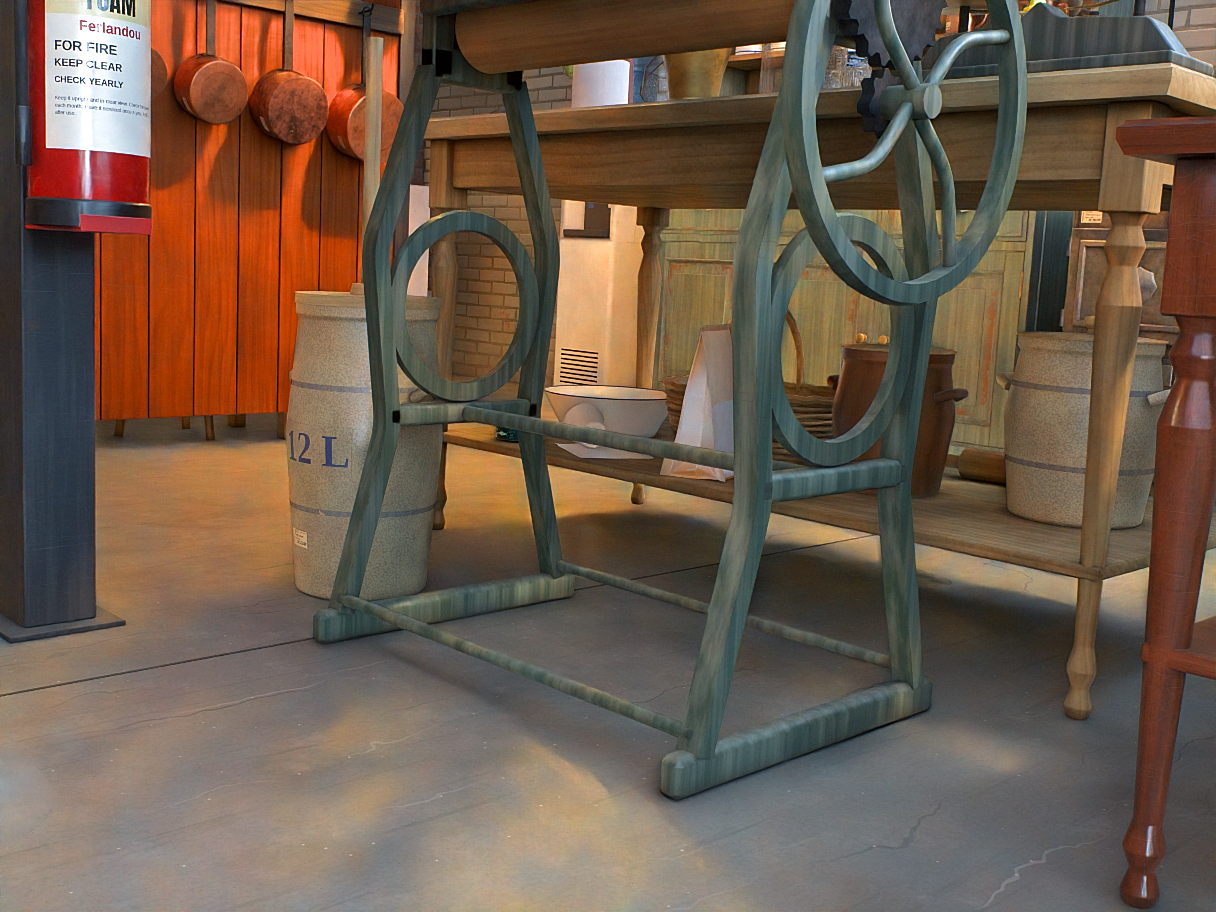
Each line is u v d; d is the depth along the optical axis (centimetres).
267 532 251.4
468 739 148.2
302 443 201.0
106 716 149.6
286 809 127.1
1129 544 178.2
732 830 127.5
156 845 118.1
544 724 154.3
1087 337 185.9
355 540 182.8
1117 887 119.5
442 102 615.0
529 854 120.1
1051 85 157.5
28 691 156.5
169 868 113.9
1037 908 114.7
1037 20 171.5
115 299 329.0
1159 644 112.0
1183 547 110.0
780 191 131.6
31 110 159.5
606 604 210.6
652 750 147.7
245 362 356.3
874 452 206.4
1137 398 185.2
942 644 197.2
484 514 280.3
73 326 177.8
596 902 111.7
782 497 138.4
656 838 124.9
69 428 179.2
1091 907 115.4
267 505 278.0
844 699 154.9
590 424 240.5
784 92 122.0
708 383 214.6
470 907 109.7
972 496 212.0
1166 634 111.5
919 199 149.7
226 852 117.5
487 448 246.6
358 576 183.0
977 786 141.9
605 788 136.2
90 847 117.1
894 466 152.7
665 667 178.8
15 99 170.0
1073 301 338.6
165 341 339.5
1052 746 155.6
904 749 152.1
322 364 198.9
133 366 334.5
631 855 121.0
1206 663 109.4
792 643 193.7
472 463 349.9
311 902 109.2
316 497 201.4
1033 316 361.7
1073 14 219.2
